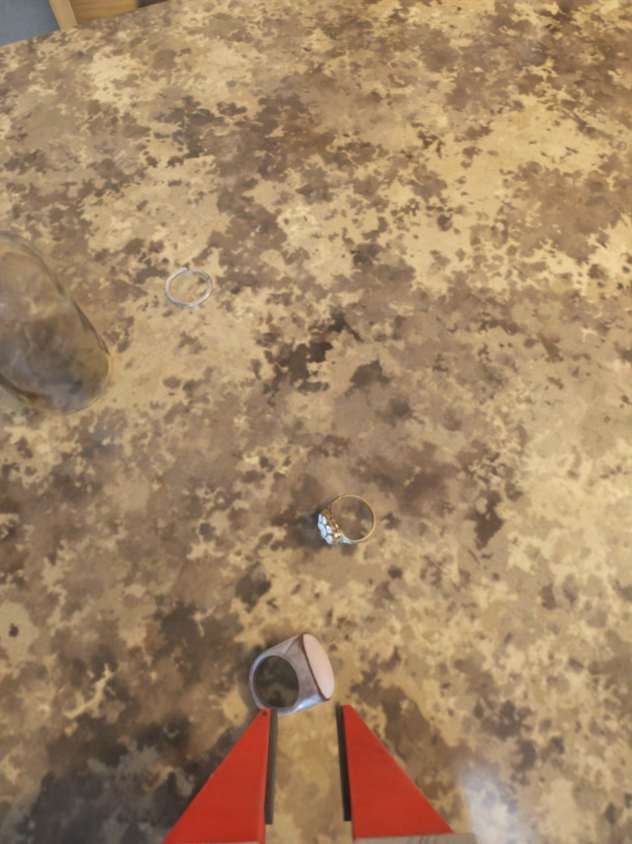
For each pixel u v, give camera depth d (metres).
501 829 0.175
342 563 0.204
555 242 0.258
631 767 0.182
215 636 0.195
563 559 0.206
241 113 0.284
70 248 0.253
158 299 0.244
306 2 0.317
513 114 0.287
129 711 0.186
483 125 0.284
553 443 0.222
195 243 0.255
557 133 0.283
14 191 0.264
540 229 0.260
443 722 0.186
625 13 0.318
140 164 0.271
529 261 0.254
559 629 0.197
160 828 0.174
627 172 0.274
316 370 0.232
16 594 0.199
